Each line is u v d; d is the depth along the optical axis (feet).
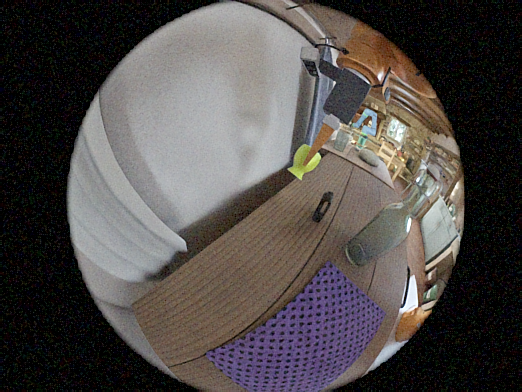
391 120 6.756
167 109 0.326
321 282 0.478
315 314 0.358
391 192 1.108
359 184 1.148
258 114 0.769
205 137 0.589
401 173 7.915
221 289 0.455
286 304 0.418
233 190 1.035
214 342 0.235
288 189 1.005
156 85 0.196
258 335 0.292
